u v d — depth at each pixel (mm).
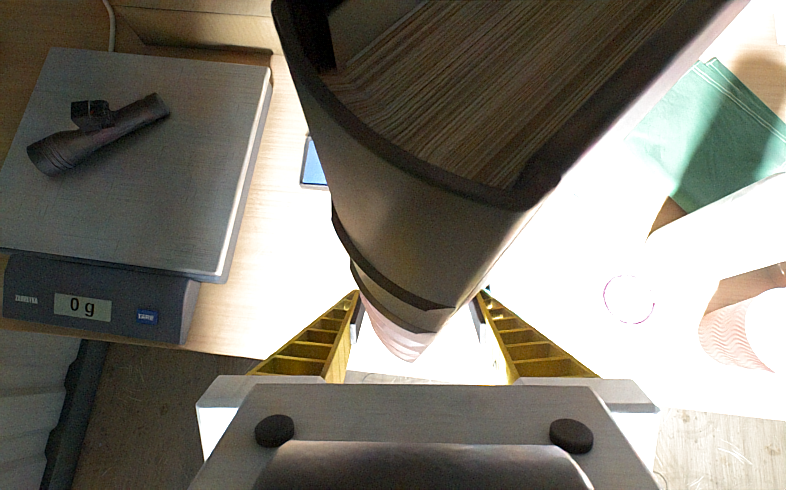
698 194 547
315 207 586
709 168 564
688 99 594
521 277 541
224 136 557
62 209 541
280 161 606
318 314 547
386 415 72
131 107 540
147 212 535
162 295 523
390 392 78
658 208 562
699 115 584
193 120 566
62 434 1291
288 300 554
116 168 553
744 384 502
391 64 53
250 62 652
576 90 51
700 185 555
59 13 695
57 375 1303
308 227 578
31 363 1201
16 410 1156
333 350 120
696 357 512
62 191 548
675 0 55
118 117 536
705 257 446
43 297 538
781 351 474
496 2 56
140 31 638
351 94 51
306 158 600
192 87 579
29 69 669
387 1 51
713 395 501
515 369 106
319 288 556
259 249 574
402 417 71
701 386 504
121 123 538
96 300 531
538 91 51
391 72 52
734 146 570
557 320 528
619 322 527
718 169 563
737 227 396
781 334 479
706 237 435
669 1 55
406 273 66
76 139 527
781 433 1279
